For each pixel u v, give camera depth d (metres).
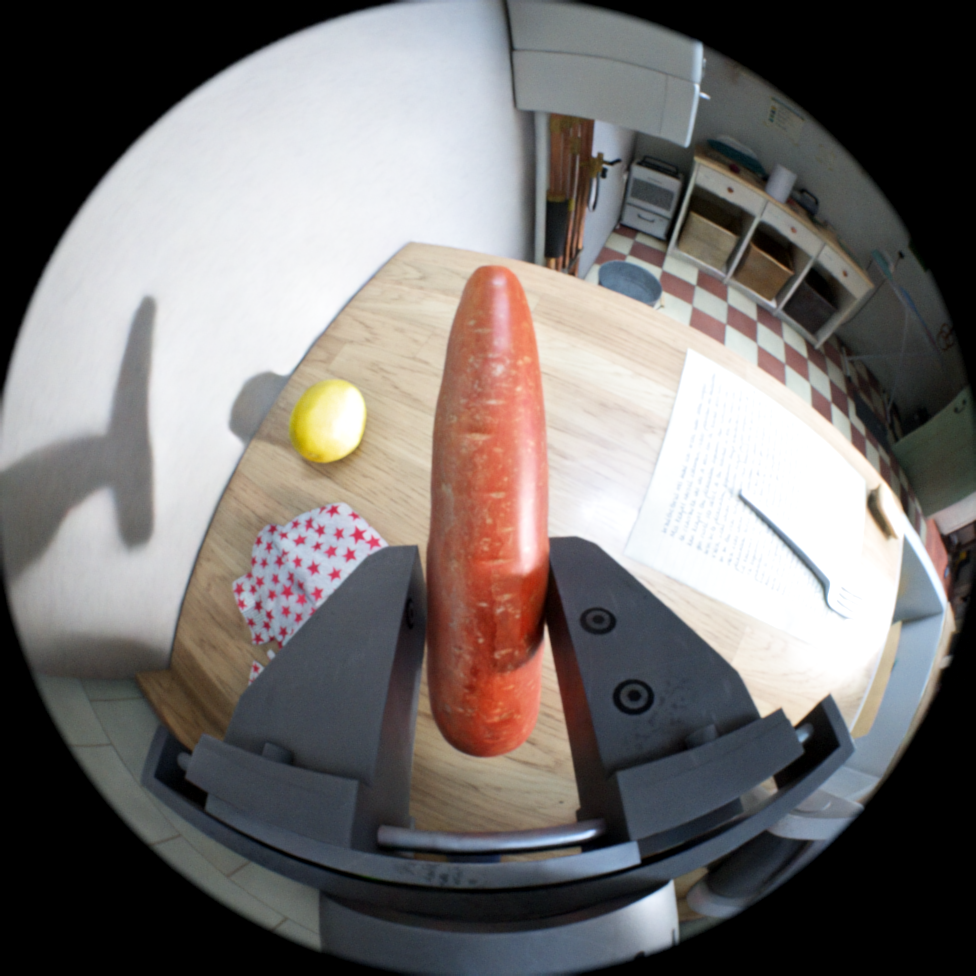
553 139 0.380
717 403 0.259
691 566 0.226
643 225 1.469
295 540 0.240
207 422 0.233
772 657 0.195
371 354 0.299
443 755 0.203
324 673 0.059
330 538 0.242
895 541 0.191
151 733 0.127
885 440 1.055
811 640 0.190
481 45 0.131
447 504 0.077
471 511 0.074
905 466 0.930
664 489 0.243
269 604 0.237
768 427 0.249
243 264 0.186
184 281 0.143
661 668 0.056
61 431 0.079
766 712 0.180
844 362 1.229
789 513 0.226
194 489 0.242
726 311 1.347
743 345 1.284
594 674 0.058
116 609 0.157
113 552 0.154
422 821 0.183
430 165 0.289
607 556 0.091
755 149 0.611
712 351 0.275
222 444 0.260
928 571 0.157
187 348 0.179
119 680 0.141
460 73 0.175
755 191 0.726
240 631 0.238
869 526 0.206
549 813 0.180
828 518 0.218
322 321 0.313
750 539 0.225
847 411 1.143
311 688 0.055
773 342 1.284
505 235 0.566
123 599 0.168
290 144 0.133
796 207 0.691
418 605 0.094
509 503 0.074
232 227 0.152
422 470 0.263
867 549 0.200
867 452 1.064
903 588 0.247
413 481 0.262
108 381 0.115
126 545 0.170
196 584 0.253
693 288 1.396
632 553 0.233
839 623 0.187
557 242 0.635
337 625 0.072
